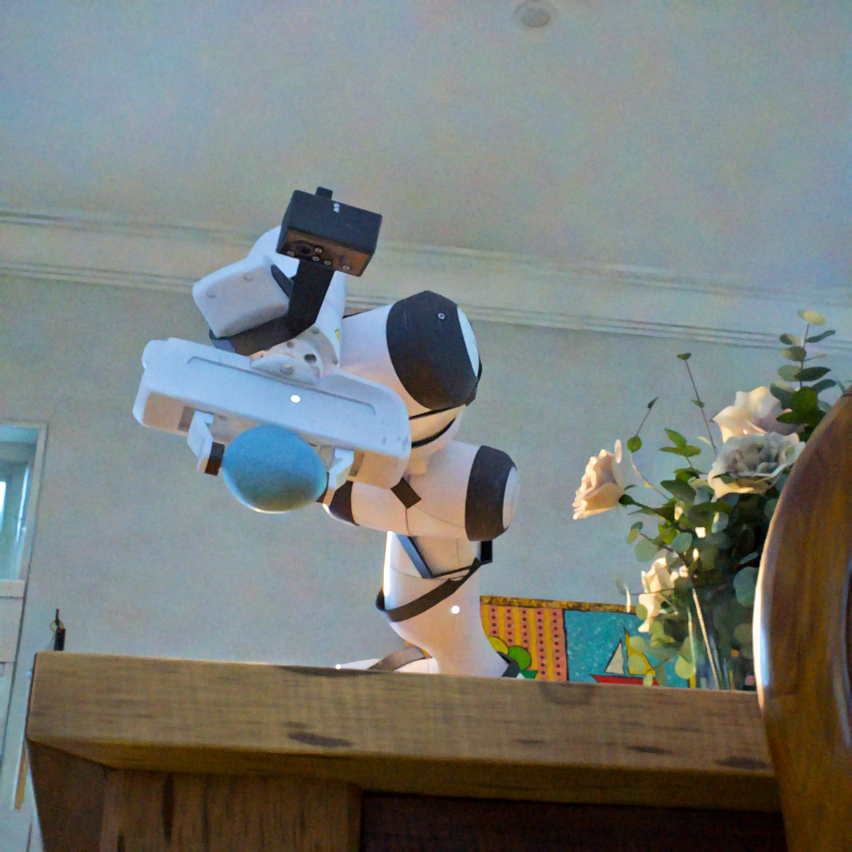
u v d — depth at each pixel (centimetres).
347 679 76.3
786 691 67.9
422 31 367.5
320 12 361.9
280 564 402.7
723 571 171.6
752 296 461.1
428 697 76.6
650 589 178.7
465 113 393.2
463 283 450.5
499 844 79.7
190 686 74.7
